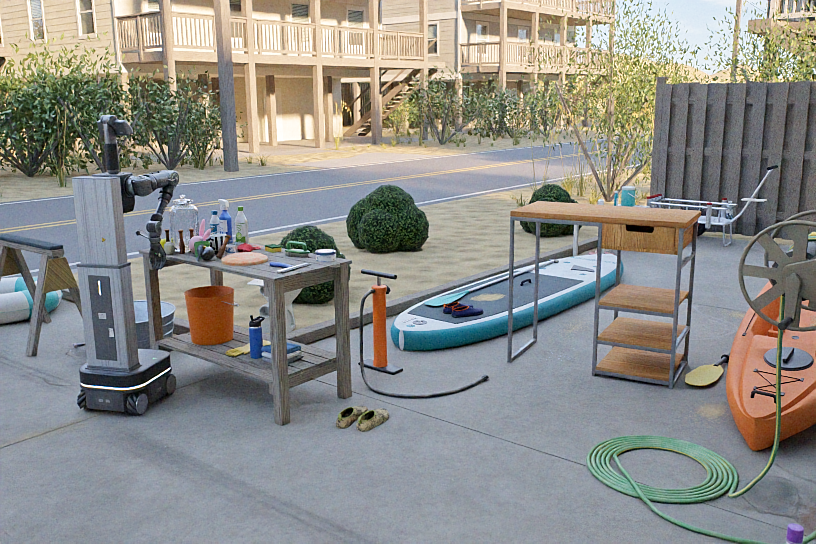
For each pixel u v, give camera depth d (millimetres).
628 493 3315
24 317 5984
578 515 3169
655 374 4571
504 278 6524
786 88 8568
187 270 7769
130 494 3375
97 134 16094
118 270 4053
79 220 4063
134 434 3978
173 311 5204
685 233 4512
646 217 4474
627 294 4775
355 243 8765
